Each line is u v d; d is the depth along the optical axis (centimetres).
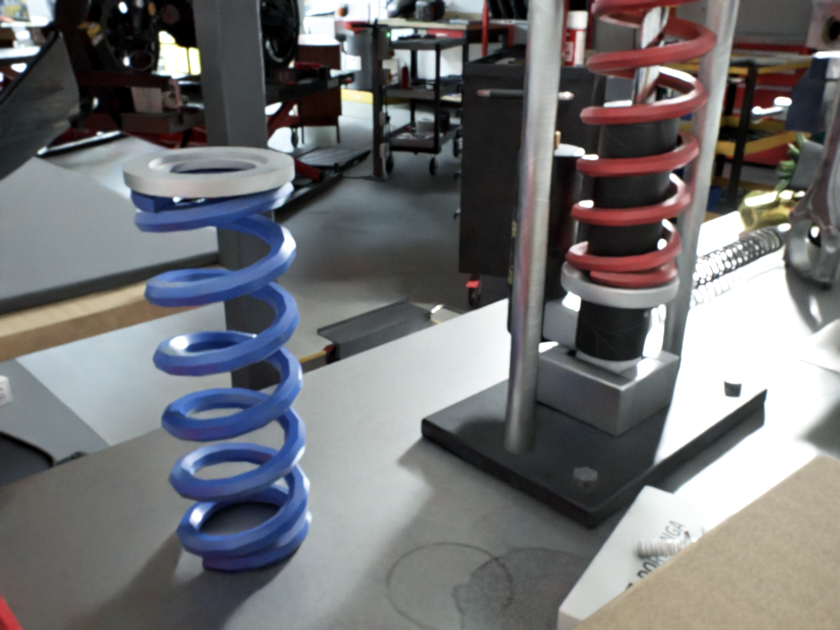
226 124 57.7
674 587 16.8
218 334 41.5
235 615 37.7
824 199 78.7
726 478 48.7
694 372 59.0
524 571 40.7
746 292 78.8
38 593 39.1
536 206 42.1
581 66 274.6
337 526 43.9
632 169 44.8
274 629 36.9
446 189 504.4
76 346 278.9
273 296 39.5
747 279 82.4
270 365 66.6
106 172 540.2
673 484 48.0
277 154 37.2
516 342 45.5
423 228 421.1
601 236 48.5
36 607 38.2
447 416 52.6
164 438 52.4
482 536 43.2
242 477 38.4
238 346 35.8
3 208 75.5
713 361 64.0
